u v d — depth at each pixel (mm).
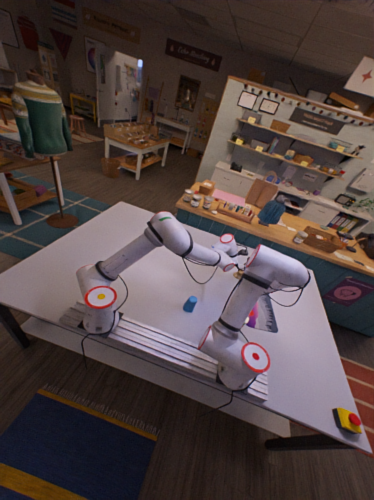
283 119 2968
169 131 6802
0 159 1986
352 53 3341
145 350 889
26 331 1321
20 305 943
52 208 2716
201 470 1206
